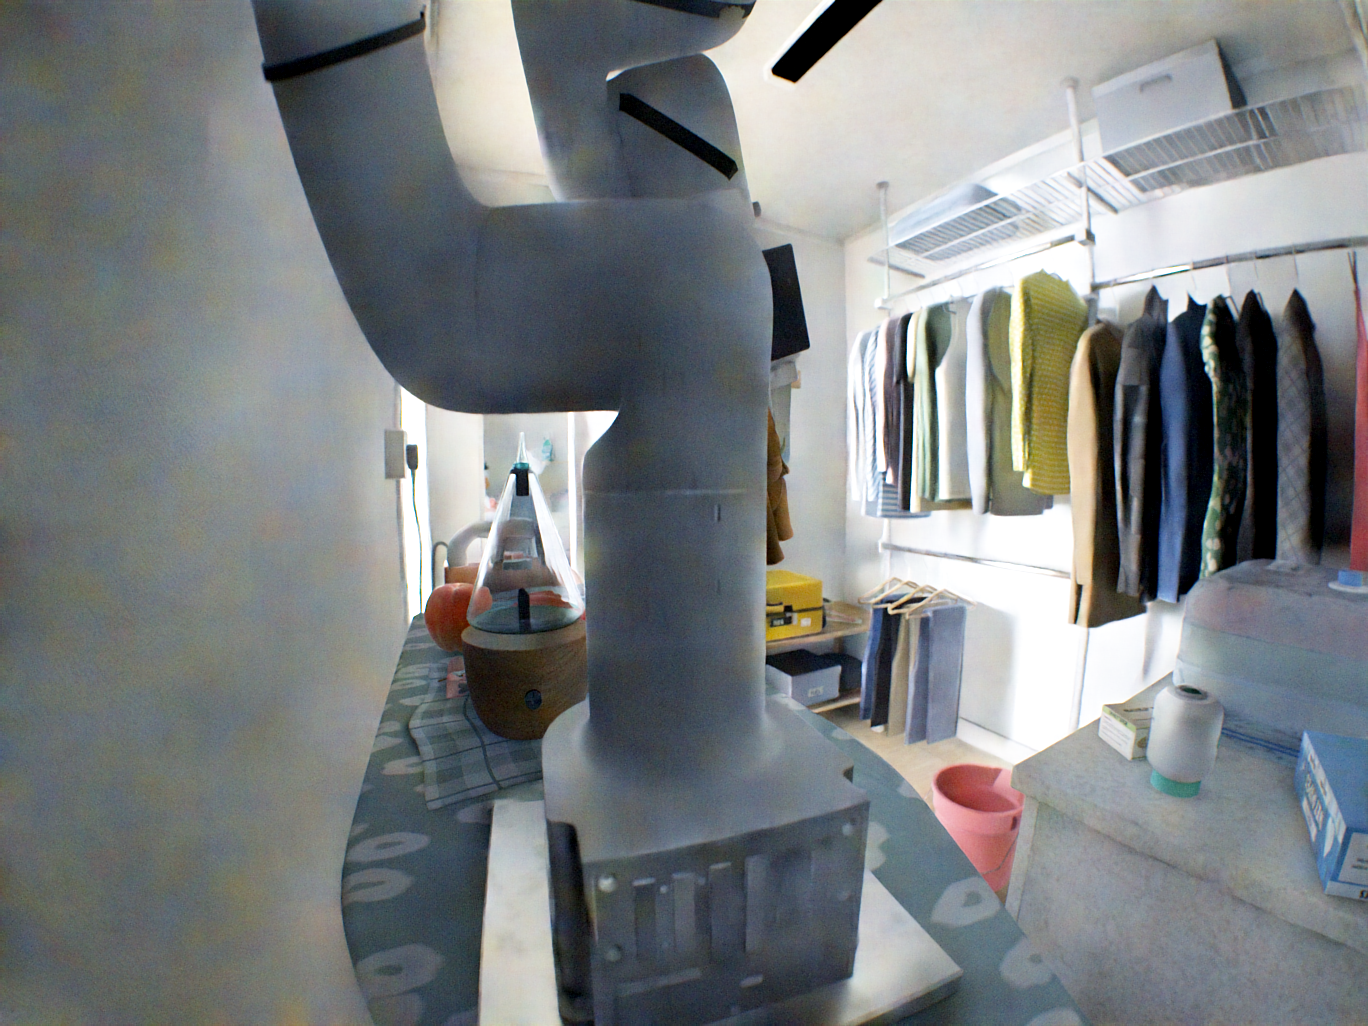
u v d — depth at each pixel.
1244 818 0.330
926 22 1.268
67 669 0.112
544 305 0.185
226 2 0.169
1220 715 0.364
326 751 0.427
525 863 0.263
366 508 0.724
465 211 0.187
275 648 0.325
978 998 0.184
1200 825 0.339
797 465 2.899
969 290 2.190
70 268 0.107
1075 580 1.379
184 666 0.196
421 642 0.682
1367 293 0.834
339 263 0.161
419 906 0.238
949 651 2.080
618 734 0.208
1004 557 2.129
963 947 0.212
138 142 0.131
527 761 0.392
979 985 0.190
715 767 0.204
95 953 0.095
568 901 0.177
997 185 1.983
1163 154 1.158
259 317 0.297
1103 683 1.728
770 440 0.335
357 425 0.663
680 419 0.190
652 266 0.185
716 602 0.200
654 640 0.198
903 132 1.844
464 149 1.914
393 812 0.315
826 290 2.892
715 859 0.168
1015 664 2.088
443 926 0.227
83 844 0.105
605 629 0.208
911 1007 0.180
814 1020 0.173
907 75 1.517
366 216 0.152
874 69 1.509
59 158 0.088
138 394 0.161
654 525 0.194
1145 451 1.144
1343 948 0.195
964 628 2.106
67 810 0.101
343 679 0.522
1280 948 0.242
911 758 2.209
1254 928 0.265
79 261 0.111
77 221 0.105
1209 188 1.223
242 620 0.271
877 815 0.322
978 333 1.600
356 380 0.651
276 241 0.316
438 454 2.135
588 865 0.154
